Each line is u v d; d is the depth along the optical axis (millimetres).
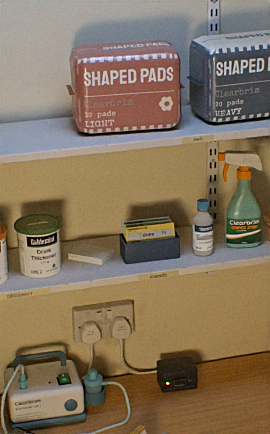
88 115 2009
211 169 2316
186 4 2163
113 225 2317
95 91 1991
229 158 2156
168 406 2323
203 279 2437
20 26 2086
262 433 2213
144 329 2446
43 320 2363
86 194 2270
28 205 2243
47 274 2110
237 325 2514
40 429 2248
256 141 2333
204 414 2288
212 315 2483
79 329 2361
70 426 2256
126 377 2446
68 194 2258
